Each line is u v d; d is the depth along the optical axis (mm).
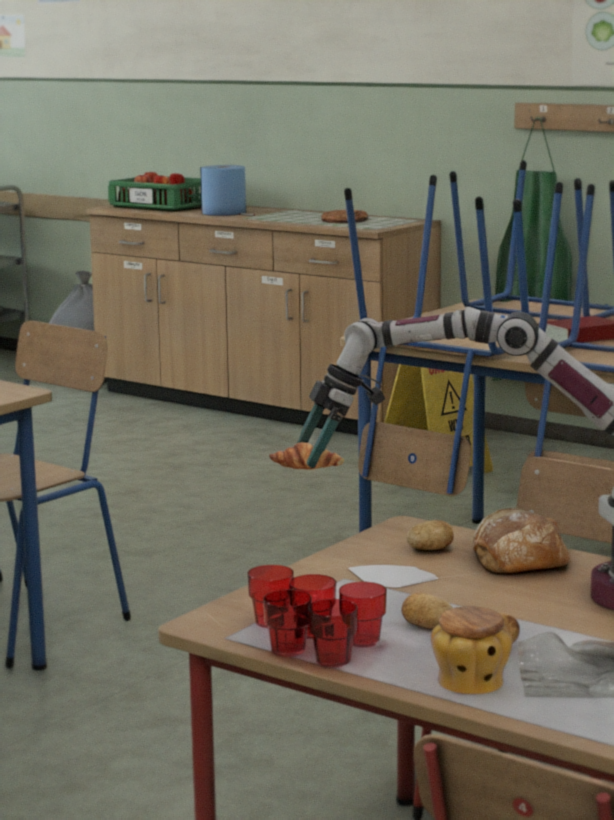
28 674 4184
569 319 4675
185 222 6815
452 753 2133
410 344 4502
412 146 6570
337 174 6829
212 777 2850
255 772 3623
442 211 6546
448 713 2429
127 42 7405
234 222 6625
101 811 3451
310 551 5124
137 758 3699
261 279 6619
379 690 2513
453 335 2832
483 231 4194
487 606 2865
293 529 5346
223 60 7081
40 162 7915
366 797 3499
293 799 3495
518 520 3046
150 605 4668
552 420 6429
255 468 6078
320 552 3167
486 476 5932
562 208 6208
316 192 6917
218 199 6782
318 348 6509
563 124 6108
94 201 7733
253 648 2688
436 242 6550
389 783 3562
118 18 7409
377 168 6698
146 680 4137
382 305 6295
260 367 6719
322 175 6879
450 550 3168
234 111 7102
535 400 5348
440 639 2490
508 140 6292
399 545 3202
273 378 6688
